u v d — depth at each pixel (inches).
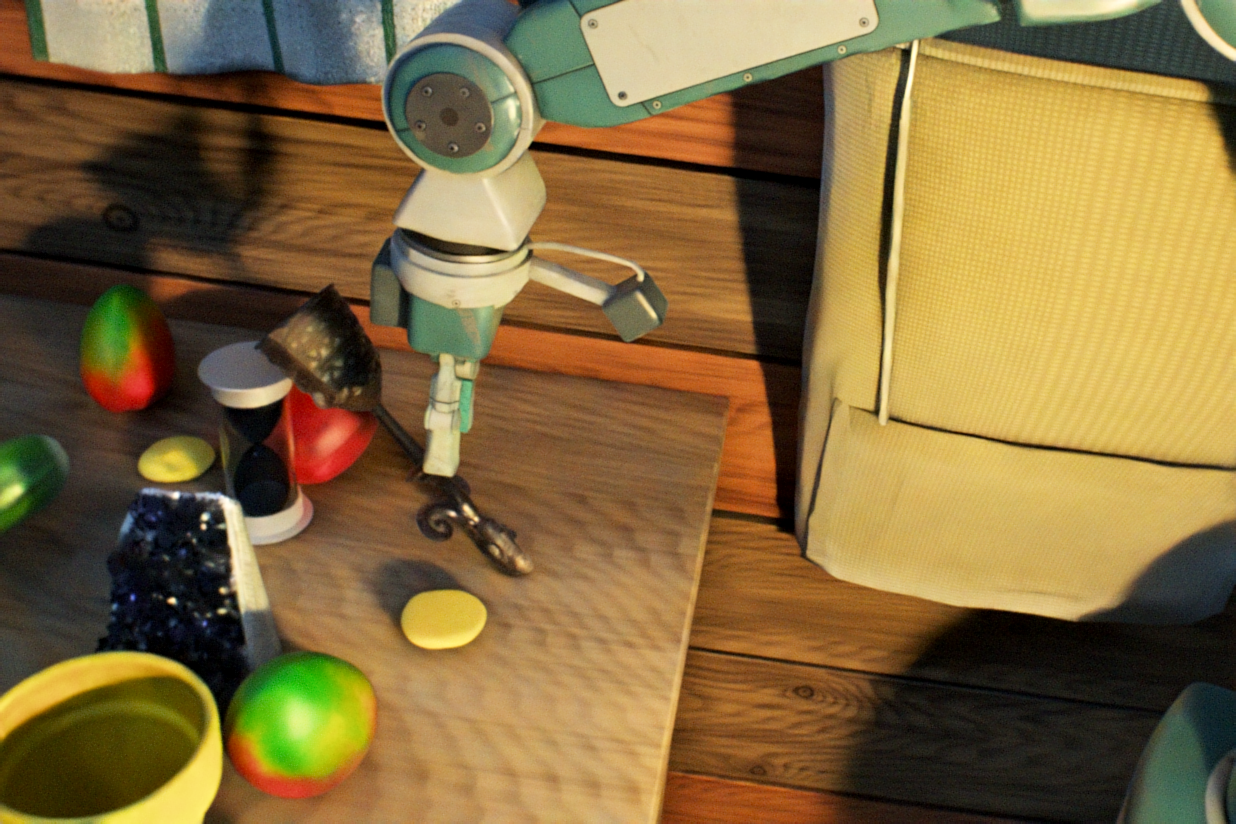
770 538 43.98
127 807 21.01
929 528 38.00
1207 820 29.19
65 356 39.43
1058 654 45.11
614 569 33.61
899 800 49.08
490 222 24.36
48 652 28.80
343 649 30.02
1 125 39.73
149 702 24.31
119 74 38.66
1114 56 35.75
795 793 49.06
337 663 25.75
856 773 48.35
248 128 39.07
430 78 22.78
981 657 45.45
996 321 29.69
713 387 41.60
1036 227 28.33
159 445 35.30
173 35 33.48
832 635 45.57
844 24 21.77
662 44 22.38
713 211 38.97
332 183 39.63
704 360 41.20
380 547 33.34
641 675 30.37
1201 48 35.47
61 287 42.10
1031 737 46.87
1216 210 27.73
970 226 28.65
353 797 26.36
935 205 28.70
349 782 26.69
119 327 35.85
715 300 40.25
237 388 30.87
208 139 39.34
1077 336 29.59
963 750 47.41
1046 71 26.46
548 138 38.40
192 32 33.31
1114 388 30.75
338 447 34.21
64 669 23.56
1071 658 45.14
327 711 24.79
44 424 36.27
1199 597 39.49
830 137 30.08
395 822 25.94
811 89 37.07
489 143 23.30
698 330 40.76
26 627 29.39
